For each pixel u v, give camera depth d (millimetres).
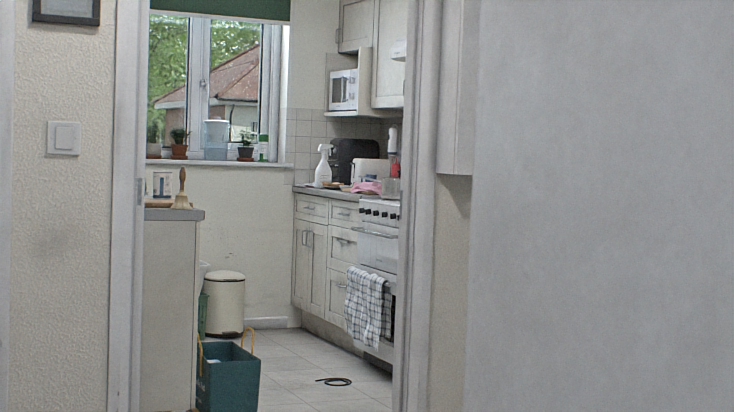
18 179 2700
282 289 6633
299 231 6537
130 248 2818
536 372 1583
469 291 1850
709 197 1248
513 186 1649
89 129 2764
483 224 1733
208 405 4003
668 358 1311
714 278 1238
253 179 6505
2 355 2699
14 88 2681
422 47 3138
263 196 6539
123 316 2819
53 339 2764
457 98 3051
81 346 2795
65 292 2768
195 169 6352
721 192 1229
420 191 3159
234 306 6222
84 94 2752
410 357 3188
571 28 1511
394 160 6220
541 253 1575
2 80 2652
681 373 1289
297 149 6609
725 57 1226
